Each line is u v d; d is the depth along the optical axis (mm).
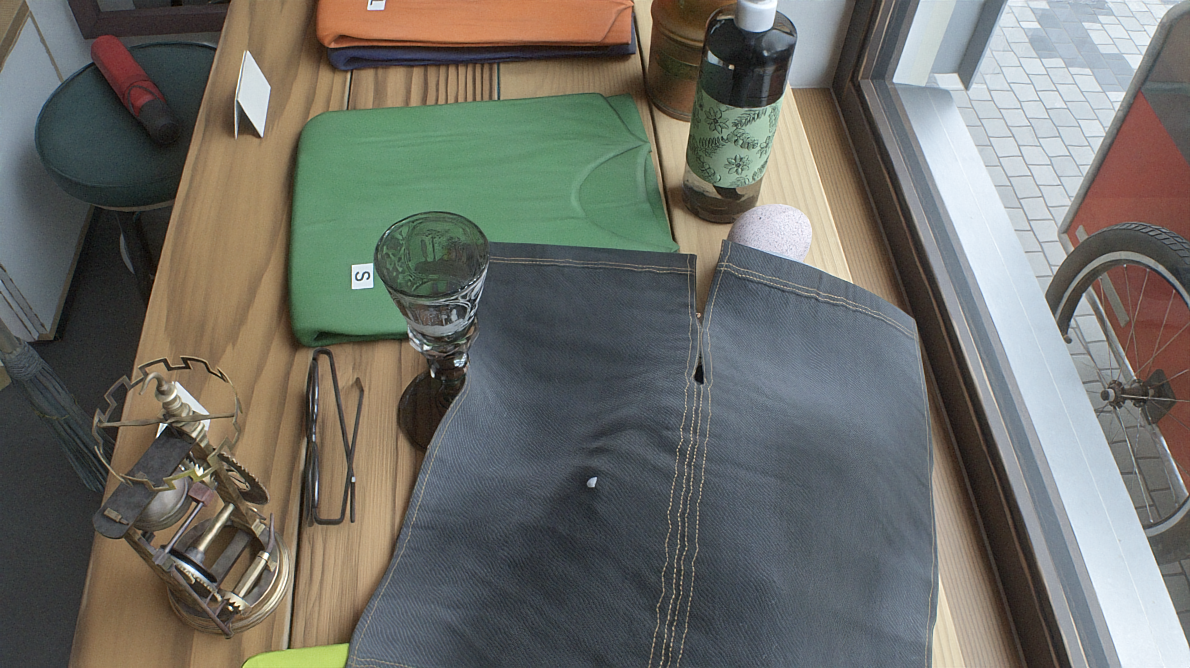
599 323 685
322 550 593
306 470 618
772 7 624
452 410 618
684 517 534
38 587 1336
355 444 611
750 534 530
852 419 639
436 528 594
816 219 777
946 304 1037
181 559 516
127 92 1235
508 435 642
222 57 884
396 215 752
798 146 829
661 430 576
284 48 893
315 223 743
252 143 813
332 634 561
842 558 553
